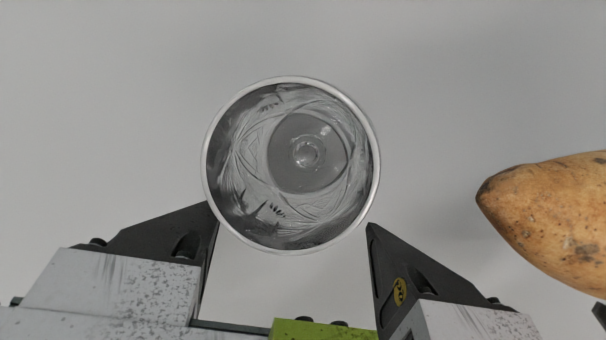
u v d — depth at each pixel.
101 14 0.290
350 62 0.280
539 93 0.272
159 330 0.094
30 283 0.318
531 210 0.109
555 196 0.106
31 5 0.294
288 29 0.281
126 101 0.296
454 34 0.272
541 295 0.287
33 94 0.301
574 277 0.111
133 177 0.302
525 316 0.127
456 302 0.128
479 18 0.270
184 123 0.294
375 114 0.282
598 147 0.273
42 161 0.306
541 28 0.267
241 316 0.307
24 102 0.302
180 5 0.285
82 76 0.296
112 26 0.290
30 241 0.314
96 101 0.297
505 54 0.271
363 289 0.297
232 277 0.304
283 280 0.301
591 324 0.286
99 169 0.303
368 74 0.280
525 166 0.116
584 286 0.113
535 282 0.286
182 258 0.118
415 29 0.274
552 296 0.286
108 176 0.303
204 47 0.287
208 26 0.285
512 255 0.285
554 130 0.274
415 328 0.121
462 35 0.272
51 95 0.300
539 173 0.111
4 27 0.297
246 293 0.304
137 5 0.287
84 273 0.103
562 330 0.288
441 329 0.115
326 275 0.298
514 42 0.270
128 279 0.105
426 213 0.287
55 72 0.298
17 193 0.311
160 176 0.300
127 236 0.124
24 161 0.307
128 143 0.299
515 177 0.113
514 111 0.274
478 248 0.287
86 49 0.294
